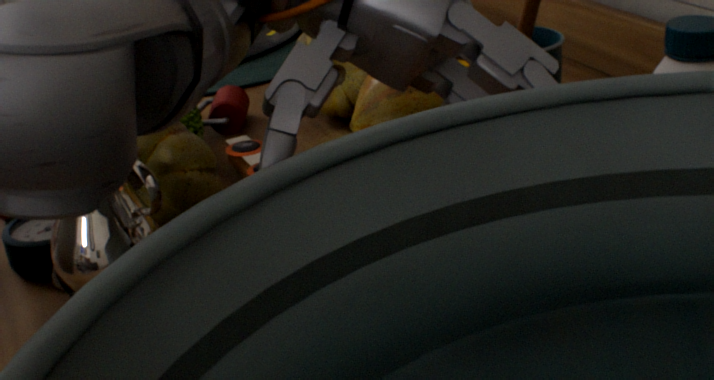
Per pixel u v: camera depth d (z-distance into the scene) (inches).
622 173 15.95
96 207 13.39
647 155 15.86
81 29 12.56
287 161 13.30
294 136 17.81
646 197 16.13
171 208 21.81
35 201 12.91
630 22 31.30
